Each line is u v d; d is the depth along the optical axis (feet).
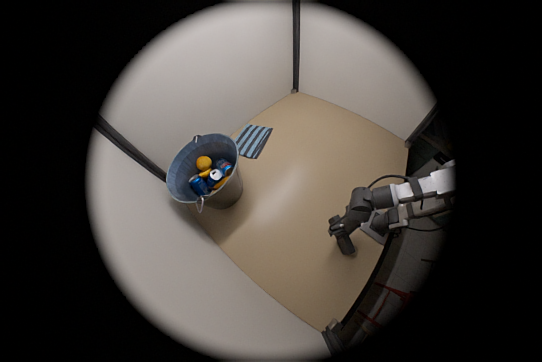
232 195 1.775
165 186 1.877
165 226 1.012
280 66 2.612
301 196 2.024
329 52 2.155
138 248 0.543
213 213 2.018
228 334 0.486
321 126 2.731
